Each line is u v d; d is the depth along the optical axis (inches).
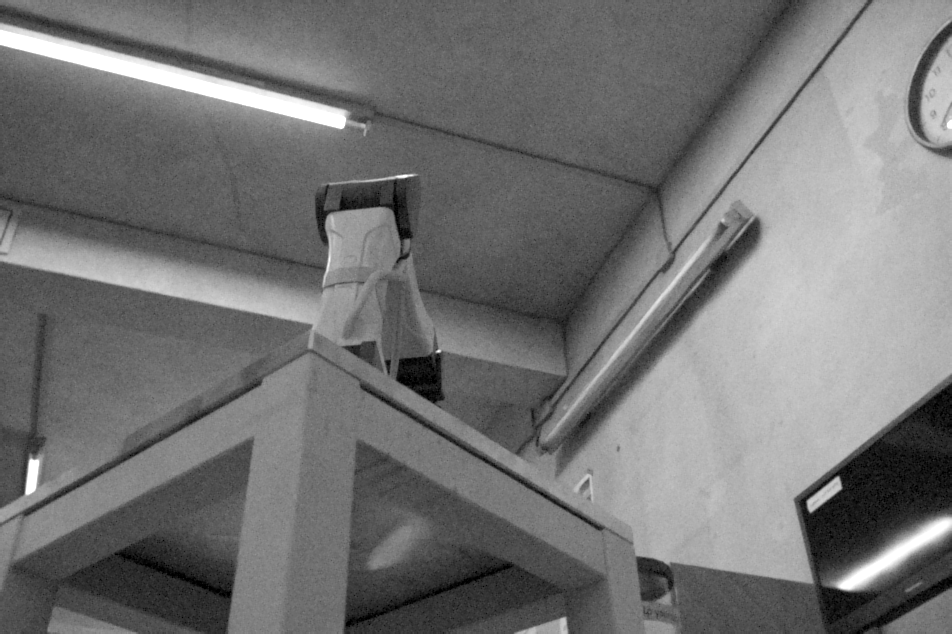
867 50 92.67
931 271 78.83
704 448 104.67
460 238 134.63
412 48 110.92
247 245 134.95
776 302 97.93
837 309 88.84
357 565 30.01
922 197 81.58
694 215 116.36
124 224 131.44
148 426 24.84
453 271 139.77
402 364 46.47
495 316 144.70
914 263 80.83
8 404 163.01
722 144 114.69
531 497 26.26
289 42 110.03
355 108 116.02
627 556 28.72
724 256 108.61
